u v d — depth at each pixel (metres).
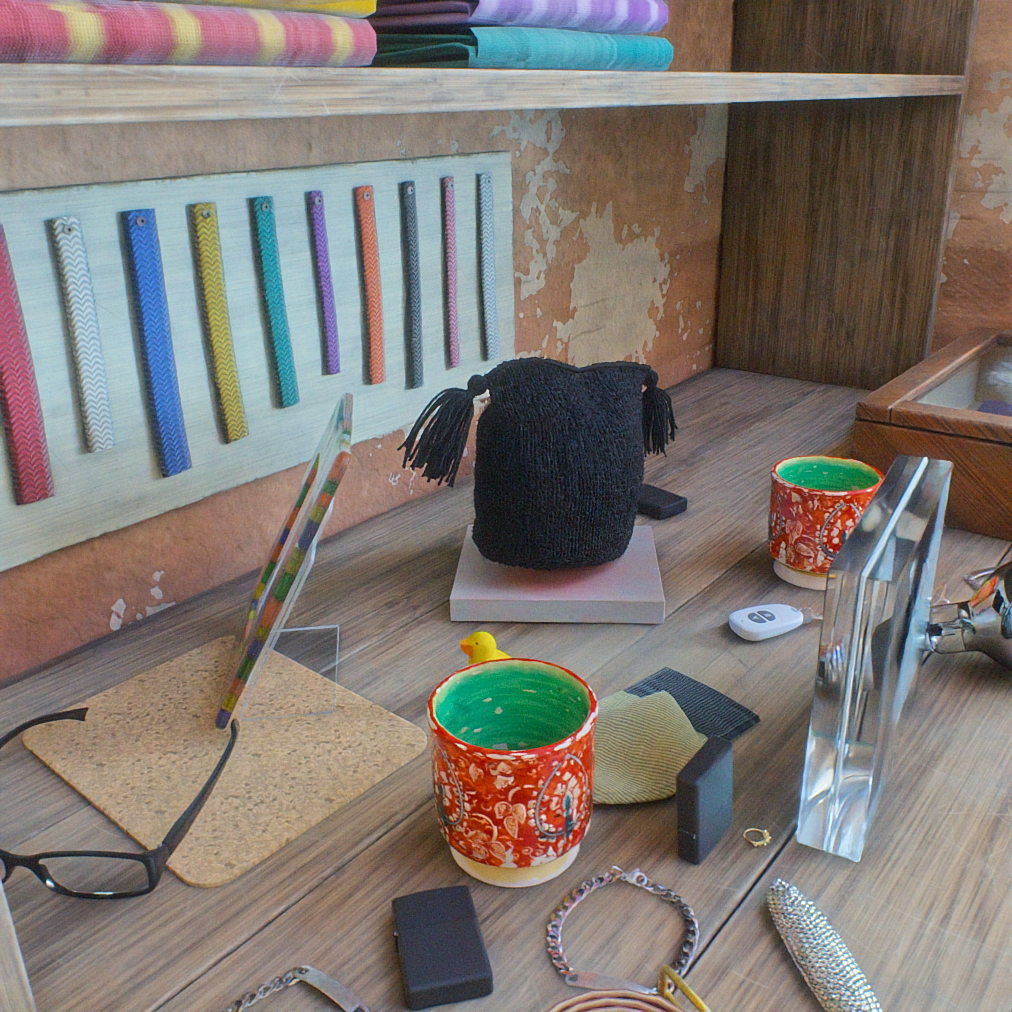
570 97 0.566
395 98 0.464
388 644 0.713
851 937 0.456
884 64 1.161
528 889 0.488
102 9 0.367
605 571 0.770
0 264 0.607
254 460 0.800
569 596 0.732
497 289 0.991
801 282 1.306
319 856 0.513
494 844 0.471
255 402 0.787
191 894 0.490
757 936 0.458
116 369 0.687
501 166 0.955
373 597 0.782
